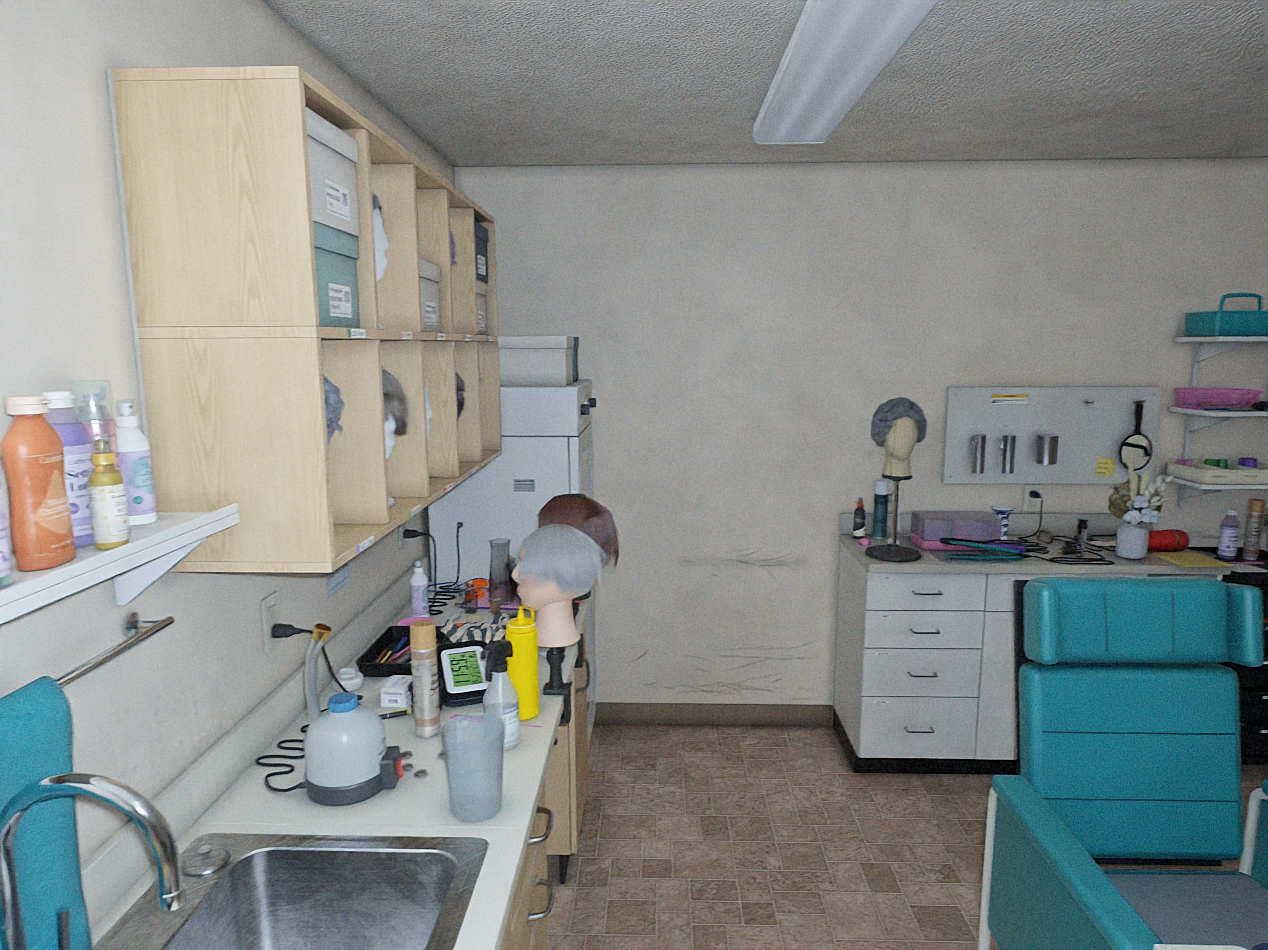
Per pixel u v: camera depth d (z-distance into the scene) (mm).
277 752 1656
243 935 1313
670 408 3403
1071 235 3237
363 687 1970
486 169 3270
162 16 1351
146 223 1247
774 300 3317
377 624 2329
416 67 2099
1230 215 3205
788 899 2483
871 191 3235
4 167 1025
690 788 3107
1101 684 1853
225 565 1333
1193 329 3181
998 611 3018
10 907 904
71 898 1030
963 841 2769
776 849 2729
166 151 1228
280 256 1248
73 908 1033
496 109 2476
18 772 950
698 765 3276
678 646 3573
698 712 3616
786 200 3251
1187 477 3213
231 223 1243
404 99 2371
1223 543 3294
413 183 1781
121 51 1248
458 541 2845
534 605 1875
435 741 1699
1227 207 3201
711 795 3058
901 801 3012
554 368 2795
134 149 1229
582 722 2731
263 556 1328
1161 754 1841
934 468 3407
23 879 961
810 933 2340
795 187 3242
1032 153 3080
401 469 1886
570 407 2755
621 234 3294
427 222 2073
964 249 3260
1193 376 3300
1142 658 1844
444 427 2158
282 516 1316
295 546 1324
